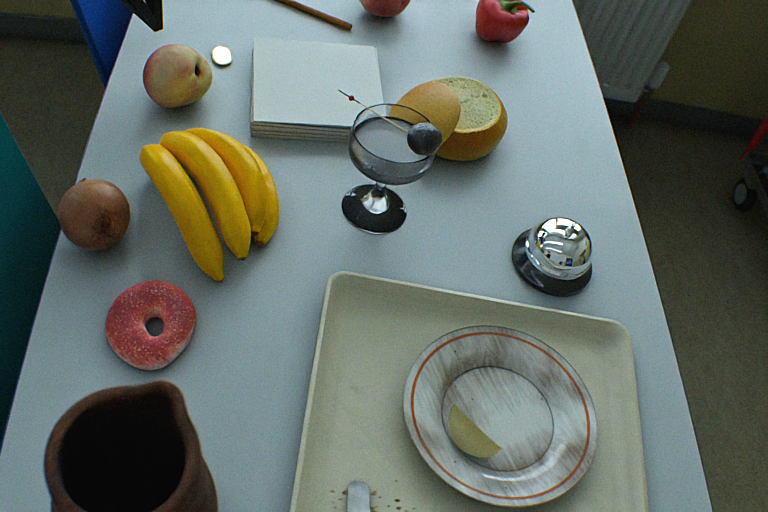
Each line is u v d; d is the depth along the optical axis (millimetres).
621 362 835
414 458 731
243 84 1005
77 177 859
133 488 650
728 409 1750
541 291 887
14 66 1976
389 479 713
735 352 1861
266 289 817
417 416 738
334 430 733
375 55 1048
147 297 751
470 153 971
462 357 793
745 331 1910
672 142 2322
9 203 860
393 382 777
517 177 998
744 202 2141
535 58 1170
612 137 1090
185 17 1069
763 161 2113
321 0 1154
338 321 805
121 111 933
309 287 830
